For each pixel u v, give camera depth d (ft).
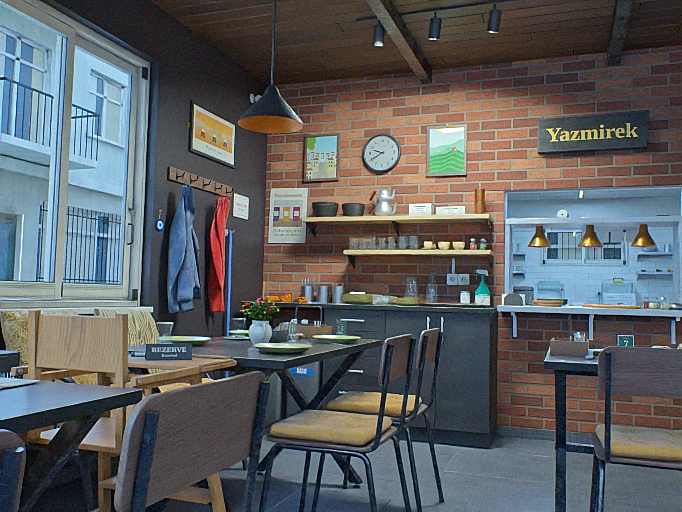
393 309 14.090
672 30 13.210
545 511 9.498
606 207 34.952
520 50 14.467
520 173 14.935
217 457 3.475
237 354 7.537
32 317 5.855
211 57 14.587
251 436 3.838
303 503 8.597
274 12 9.565
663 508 9.770
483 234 15.131
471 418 13.413
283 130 9.913
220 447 3.493
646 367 6.691
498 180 15.103
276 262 16.949
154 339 11.436
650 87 14.105
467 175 15.357
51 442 4.656
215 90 14.753
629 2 11.299
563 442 8.534
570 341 8.432
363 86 16.440
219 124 14.853
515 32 13.498
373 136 16.114
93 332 5.658
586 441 14.040
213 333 14.677
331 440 7.213
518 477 11.278
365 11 12.675
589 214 35.227
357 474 10.538
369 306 14.285
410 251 14.922
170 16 13.081
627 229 14.916
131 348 7.978
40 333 5.863
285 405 15.432
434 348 9.718
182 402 3.080
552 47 14.251
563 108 14.705
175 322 13.255
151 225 12.516
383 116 16.194
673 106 13.920
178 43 13.350
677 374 6.594
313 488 10.347
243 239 16.032
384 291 15.864
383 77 16.270
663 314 13.011
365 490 10.309
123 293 12.239
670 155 13.869
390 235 15.919
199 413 3.241
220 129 14.895
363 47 14.515
